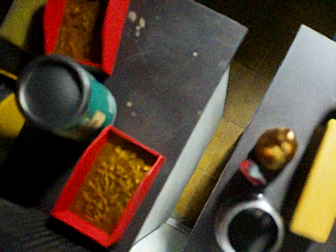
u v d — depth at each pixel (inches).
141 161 21.49
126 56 22.55
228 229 22.70
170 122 22.61
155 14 22.53
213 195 22.68
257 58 55.98
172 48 22.56
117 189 21.52
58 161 22.59
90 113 18.59
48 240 18.53
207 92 22.61
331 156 20.06
